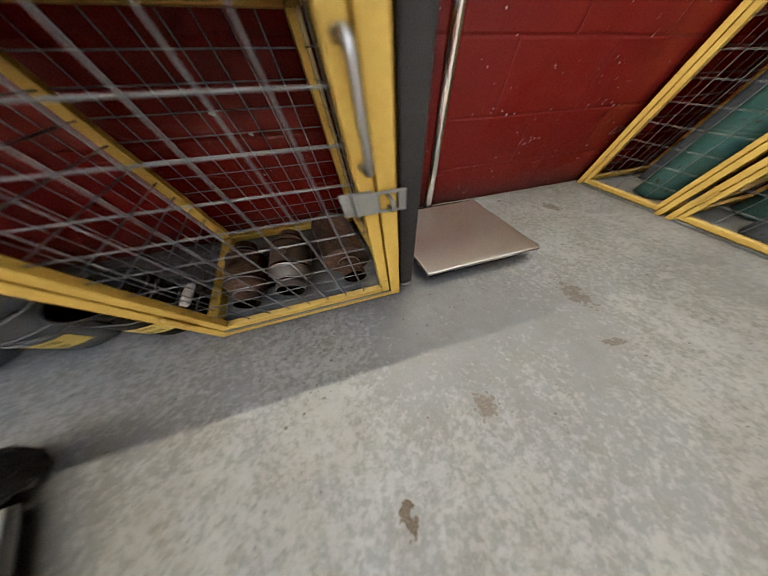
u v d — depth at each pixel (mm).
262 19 400
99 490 358
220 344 536
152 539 321
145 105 453
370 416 426
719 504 339
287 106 484
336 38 138
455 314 590
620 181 1150
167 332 535
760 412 424
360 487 357
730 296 623
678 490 350
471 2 460
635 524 326
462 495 349
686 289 643
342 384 468
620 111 850
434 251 662
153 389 465
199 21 381
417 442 397
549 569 298
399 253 489
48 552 313
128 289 529
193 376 483
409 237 433
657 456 380
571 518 331
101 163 516
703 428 407
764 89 674
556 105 742
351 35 127
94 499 350
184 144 531
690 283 659
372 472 369
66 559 309
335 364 499
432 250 665
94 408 441
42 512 341
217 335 528
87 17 347
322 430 411
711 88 885
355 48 131
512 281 672
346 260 565
